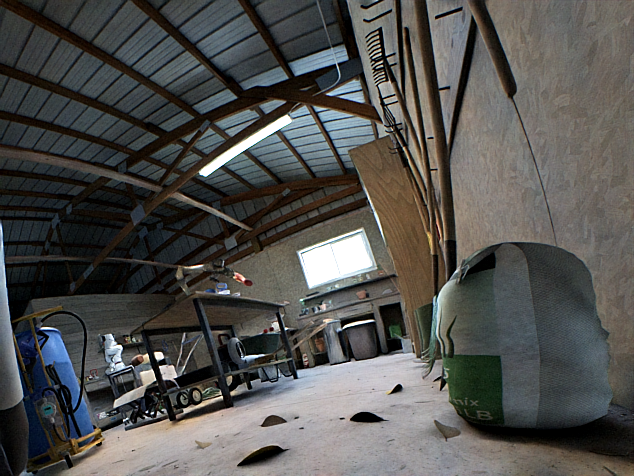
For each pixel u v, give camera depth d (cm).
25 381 138.8
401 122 71.8
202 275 541.9
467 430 38.8
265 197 383.7
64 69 87.4
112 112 152.7
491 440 32.4
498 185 35.4
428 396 67.2
